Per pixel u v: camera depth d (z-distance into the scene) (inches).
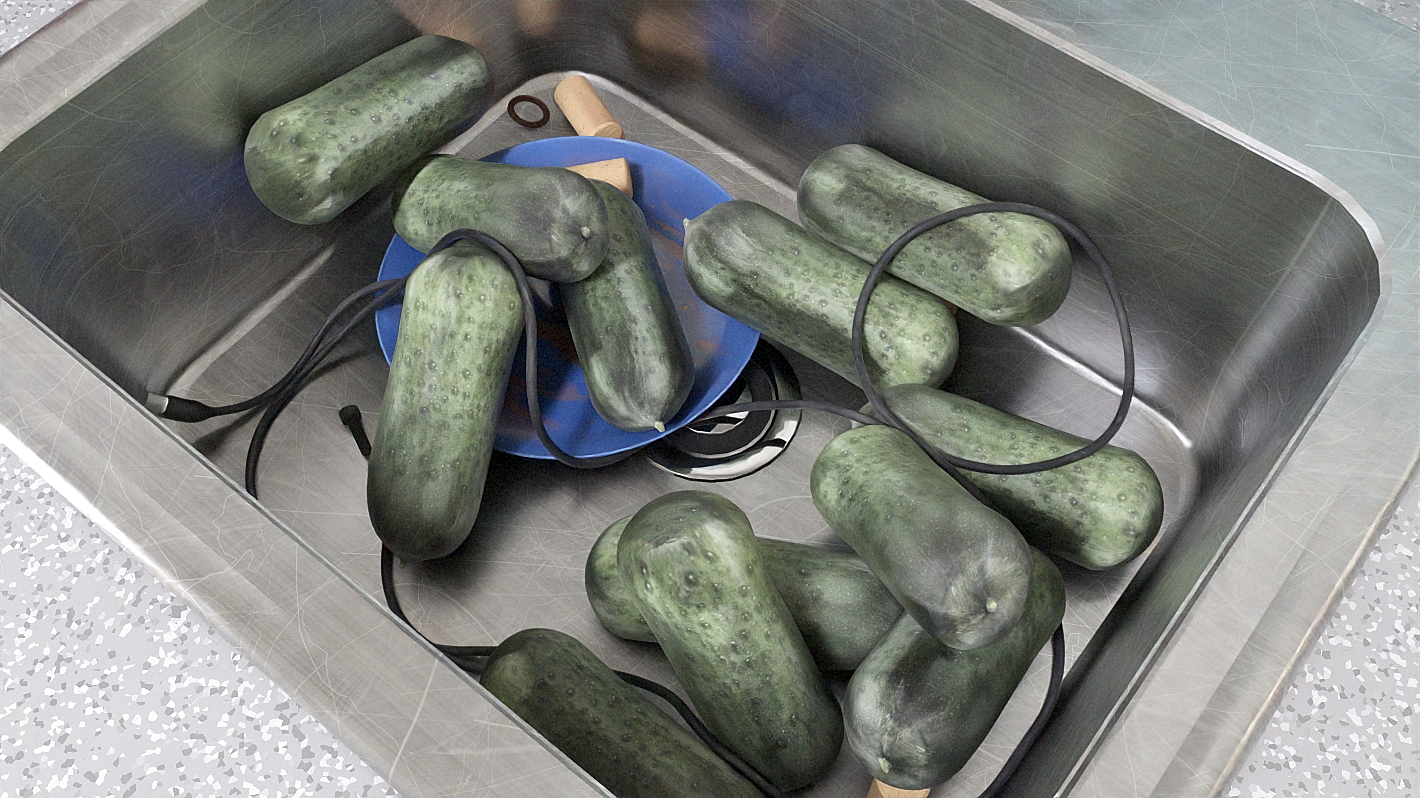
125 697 16.62
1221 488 23.47
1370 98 21.49
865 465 21.97
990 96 23.85
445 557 24.86
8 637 17.01
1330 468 18.12
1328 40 22.14
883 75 25.20
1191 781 15.93
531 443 25.30
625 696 21.47
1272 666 16.65
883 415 23.98
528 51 30.17
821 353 25.53
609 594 22.63
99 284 23.98
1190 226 22.89
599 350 24.43
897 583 19.75
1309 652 16.87
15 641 16.99
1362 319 19.99
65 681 16.72
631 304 24.66
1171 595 19.15
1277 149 20.96
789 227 25.40
